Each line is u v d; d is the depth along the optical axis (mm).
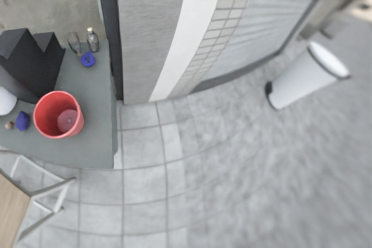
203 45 453
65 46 515
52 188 318
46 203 366
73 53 479
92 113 304
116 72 690
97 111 307
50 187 322
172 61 526
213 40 432
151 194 387
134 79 630
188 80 676
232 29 384
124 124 830
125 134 772
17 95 305
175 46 457
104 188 486
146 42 442
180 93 827
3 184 196
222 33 402
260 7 348
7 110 304
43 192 253
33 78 278
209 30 394
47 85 337
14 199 154
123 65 540
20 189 202
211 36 416
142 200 365
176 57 506
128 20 378
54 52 401
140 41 439
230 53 617
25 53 260
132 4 340
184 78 652
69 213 314
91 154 226
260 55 675
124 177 534
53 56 392
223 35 410
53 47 397
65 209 341
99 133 263
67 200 409
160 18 369
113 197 422
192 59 521
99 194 451
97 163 208
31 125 290
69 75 407
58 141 255
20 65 239
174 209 230
